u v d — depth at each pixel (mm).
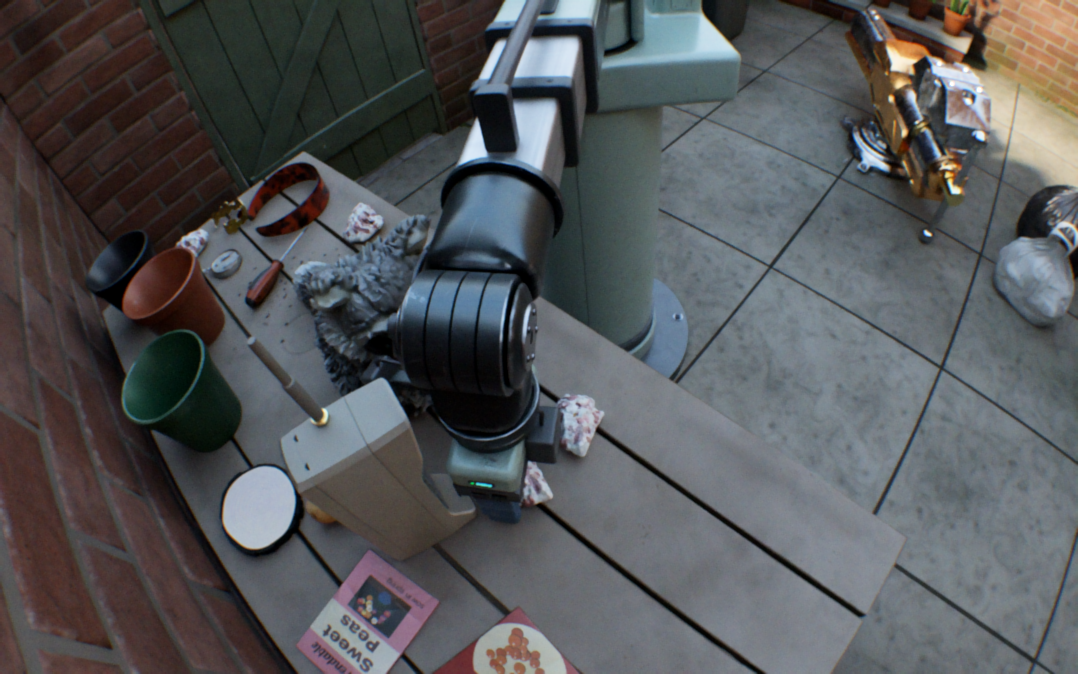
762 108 2094
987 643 891
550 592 432
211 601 408
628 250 1046
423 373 279
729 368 1396
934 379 1301
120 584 289
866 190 1757
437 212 1866
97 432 438
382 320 401
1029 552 984
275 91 1498
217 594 433
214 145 1437
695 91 739
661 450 496
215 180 1502
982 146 1186
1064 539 976
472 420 328
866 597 393
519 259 300
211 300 613
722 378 1382
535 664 394
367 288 390
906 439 1217
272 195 794
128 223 1328
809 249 1609
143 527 396
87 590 250
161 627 296
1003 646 876
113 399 553
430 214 1864
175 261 605
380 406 325
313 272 603
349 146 1857
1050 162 1828
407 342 271
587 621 415
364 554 463
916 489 1139
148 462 523
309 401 301
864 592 395
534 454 389
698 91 739
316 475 302
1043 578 938
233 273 703
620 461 494
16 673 141
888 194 1737
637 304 1211
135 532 374
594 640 405
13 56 796
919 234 1589
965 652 893
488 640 408
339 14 1500
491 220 302
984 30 2234
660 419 515
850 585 401
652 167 924
